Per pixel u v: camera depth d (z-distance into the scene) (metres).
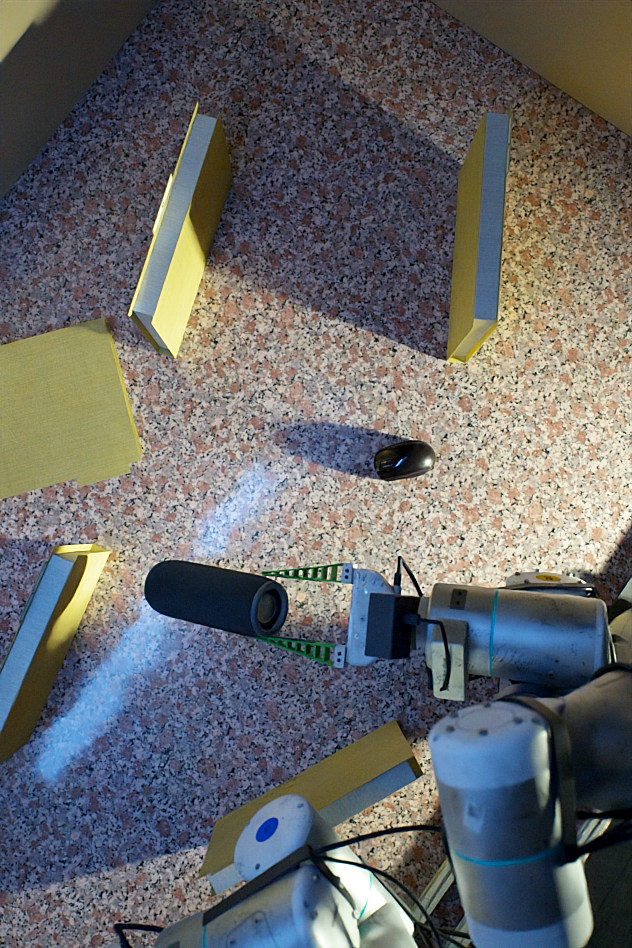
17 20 1.139
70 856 1.270
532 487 1.324
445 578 1.310
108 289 1.356
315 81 1.390
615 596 1.307
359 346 1.347
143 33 1.399
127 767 1.283
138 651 1.300
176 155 1.378
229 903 0.849
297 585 1.310
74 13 1.235
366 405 1.337
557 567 1.312
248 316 1.352
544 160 1.376
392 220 1.367
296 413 1.336
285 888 0.817
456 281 1.306
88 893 1.265
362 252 1.362
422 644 0.985
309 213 1.368
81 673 1.297
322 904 0.813
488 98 1.387
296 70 1.392
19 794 1.279
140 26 1.400
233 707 1.292
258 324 1.350
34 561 1.314
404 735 1.287
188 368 1.344
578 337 1.347
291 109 1.386
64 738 1.287
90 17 1.275
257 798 1.272
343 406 1.337
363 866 0.843
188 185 1.152
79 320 1.351
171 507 1.322
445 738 0.687
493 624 0.944
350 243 1.363
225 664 1.298
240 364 1.344
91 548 1.314
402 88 1.389
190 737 1.287
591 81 1.324
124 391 1.339
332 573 1.036
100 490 1.325
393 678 1.295
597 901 2.120
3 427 1.304
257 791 1.279
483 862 0.668
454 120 1.383
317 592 1.308
